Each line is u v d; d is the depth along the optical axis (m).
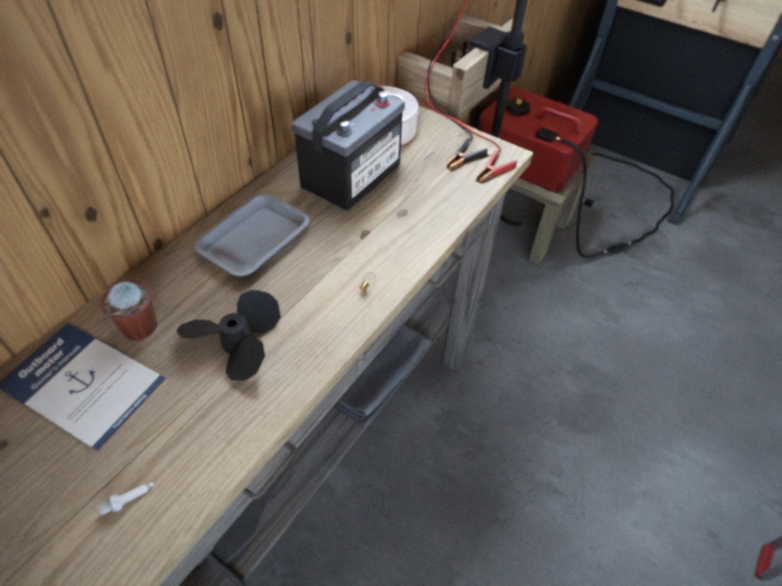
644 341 2.059
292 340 0.974
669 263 2.311
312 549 1.574
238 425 0.871
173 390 0.906
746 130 2.930
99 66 0.833
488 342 2.036
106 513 0.782
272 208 1.173
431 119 1.405
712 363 2.006
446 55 1.726
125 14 0.829
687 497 1.698
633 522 1.647
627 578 1.550
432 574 1.542
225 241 1.115
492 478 1.718
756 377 1.975
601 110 2.678
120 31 0.835
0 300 0.873
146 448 0.843
